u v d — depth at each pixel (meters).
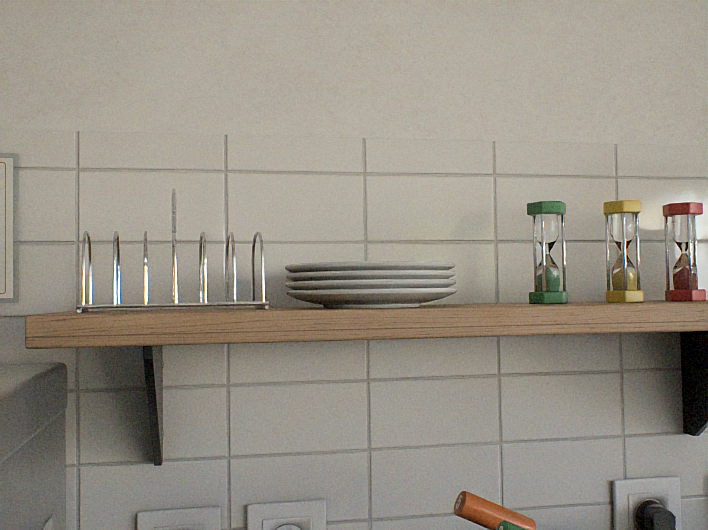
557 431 0.902
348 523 0.852
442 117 0.898
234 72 0.854
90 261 0.732
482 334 0.679
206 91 0.848
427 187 0.884
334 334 0.654
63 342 0.613
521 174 0.906
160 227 0.826
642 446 0.921
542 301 0.769
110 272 0.815
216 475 0.827
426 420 0.873
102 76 0.828
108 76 0.829
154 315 0.627
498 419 0.889
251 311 0.643
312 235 0.857
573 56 0.932
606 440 0.913
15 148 0.802
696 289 0.799
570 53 0.931
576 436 0.906
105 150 0.819
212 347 0.832
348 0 0.882
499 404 0.890
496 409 0.889
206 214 0.836
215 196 0.838
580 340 0.912
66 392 0.726
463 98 0.903
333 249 0.860
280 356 0.845
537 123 0.920
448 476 0.875
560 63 0.928
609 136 0.936
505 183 0.902
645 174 0.936
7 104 0.809
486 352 0.889
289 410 0.844
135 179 0.823
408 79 0.892
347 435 0.855
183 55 0.845
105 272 0.814
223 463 0.829
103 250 0.814
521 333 0.685
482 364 0.888
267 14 0.864
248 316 0.641
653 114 0.949
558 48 0.928
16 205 0.800
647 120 0.947
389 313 0.663
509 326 0.683
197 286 0.831
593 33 0.938
